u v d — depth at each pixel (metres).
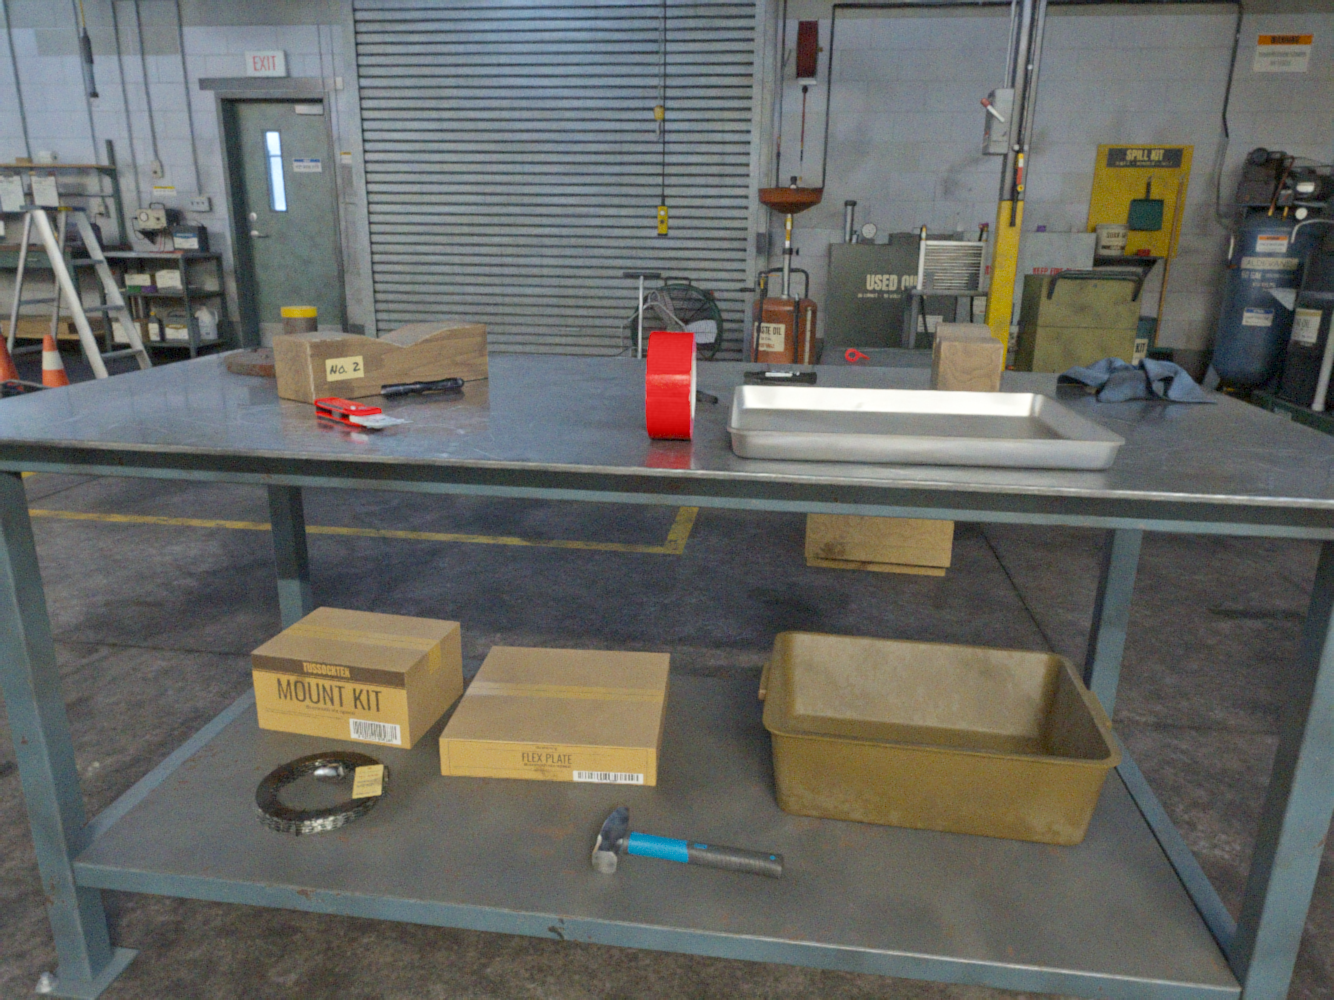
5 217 7.859
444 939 1.510
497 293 7.431
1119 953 1.204
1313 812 1.070
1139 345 6.491
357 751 1.637
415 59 7.017
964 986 1.432
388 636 1.739
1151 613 2.860
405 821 1.447
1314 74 6.329
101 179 7.656
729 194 6.990
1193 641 2.666
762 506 1.060
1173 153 6.554
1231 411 1.372
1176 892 1.317
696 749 1.660
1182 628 2.754
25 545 1.237
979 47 6.548
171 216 7.530
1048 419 1.237
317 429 1.156
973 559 3.308
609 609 2.825
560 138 7.038
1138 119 6.543
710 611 2.822
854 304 6.507
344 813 1.429
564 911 1.262
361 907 1.298
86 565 3.116
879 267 6.417
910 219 6.922
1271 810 1.107
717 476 0.990
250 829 1.422
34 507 3.732
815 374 1.525
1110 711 1.783
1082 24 6.427
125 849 1.372
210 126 7.417
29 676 1.258
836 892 1.307
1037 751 1.665
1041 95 6.580
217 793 1.510
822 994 1.413
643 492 1.074
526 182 7.162
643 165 7.017
